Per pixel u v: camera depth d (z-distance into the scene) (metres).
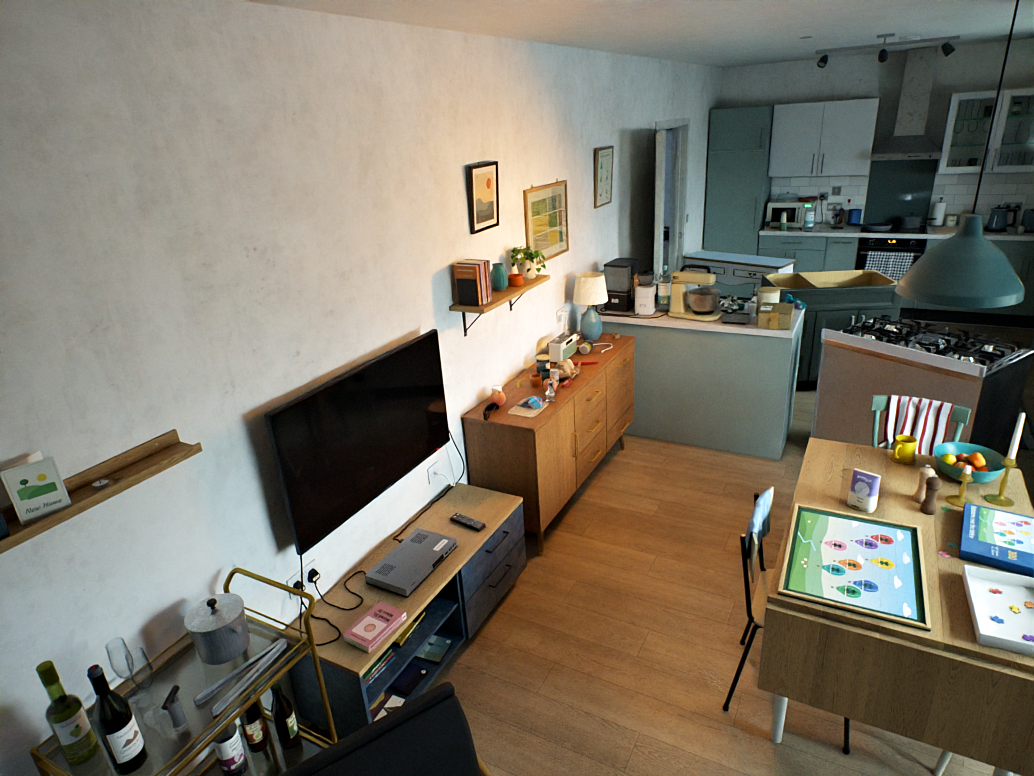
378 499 2.853
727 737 2.472
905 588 2.076
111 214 1.708
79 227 1.645
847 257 6.833
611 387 4.069
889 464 2.789
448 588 2.803
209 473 2.075
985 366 3.310
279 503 2.351
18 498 1.553
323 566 2.600
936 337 3.826
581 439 3.730
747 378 4.233
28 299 1.567
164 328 1.878
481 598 2.936
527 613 3.149
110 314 1.740
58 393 1.653
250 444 2.202
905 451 2.764
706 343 4.276
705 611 3.091
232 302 2.066
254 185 2.081
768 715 2.550
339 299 2.480
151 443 1.877
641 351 4.517
